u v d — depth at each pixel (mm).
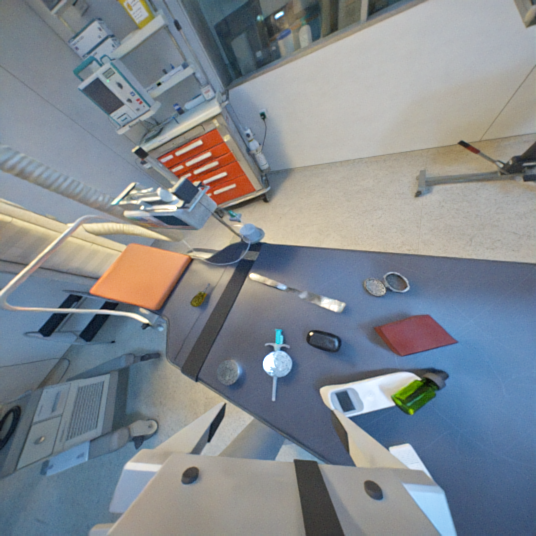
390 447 224
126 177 1921
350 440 105
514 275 267
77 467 1193
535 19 524
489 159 1050
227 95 1192
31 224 703
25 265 739
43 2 893
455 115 1223
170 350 419
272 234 1675
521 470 185
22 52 1254
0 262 686
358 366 278
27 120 1327
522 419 200
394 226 1274
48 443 836
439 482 199
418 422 226
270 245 481
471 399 221
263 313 382
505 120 1183
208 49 1228
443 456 206
